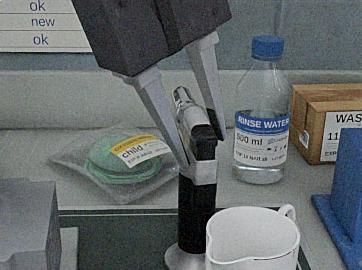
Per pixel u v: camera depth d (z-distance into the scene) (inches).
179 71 30.72
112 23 13.54
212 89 17.01
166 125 16.28
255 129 24.11
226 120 31.84
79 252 20.15
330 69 32.13
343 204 21.17
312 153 27.21
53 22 29.86
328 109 26.32
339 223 21.62
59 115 31.15
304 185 25.43
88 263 19.53
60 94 30.63
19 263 14.49
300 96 28.23
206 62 16.51
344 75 31.06
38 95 30.58
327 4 30.52
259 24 30.77
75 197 24.04
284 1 30.34
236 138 25.07
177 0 14.54
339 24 31.03
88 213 22.75
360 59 31.97
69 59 31.02
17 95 30.52
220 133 17.87
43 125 31.36
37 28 29.95
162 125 16.35
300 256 20.12
